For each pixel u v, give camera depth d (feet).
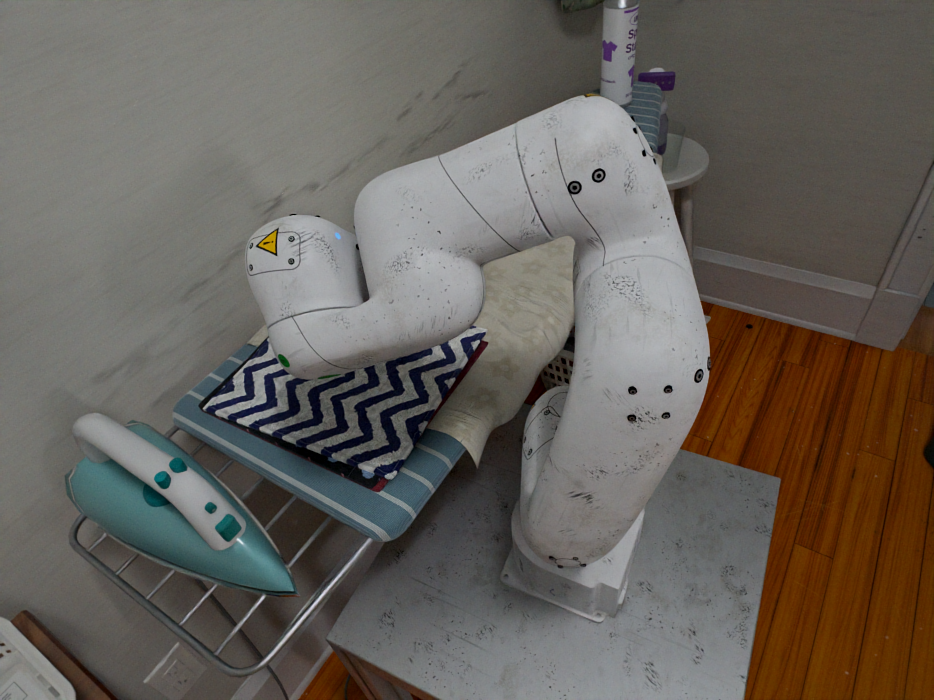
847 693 4.054
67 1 1.967
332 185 3.223
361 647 2.289
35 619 2.358
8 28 1.860
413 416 2.285
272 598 3.903
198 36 2.366
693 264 6.752
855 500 5.021
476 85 4.062
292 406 2.408
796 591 4.560
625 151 1.163
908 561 4.621
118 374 2.520
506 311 2.716
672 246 1.287
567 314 2.721
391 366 2.492
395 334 1.330
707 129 5.771
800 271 6.157
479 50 3.968
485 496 2.694
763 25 4.990
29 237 2.085
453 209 1.255
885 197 5.319
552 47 4.782
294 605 4.139
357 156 3.315
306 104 2.912
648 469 1.268
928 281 5.503
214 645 3.564
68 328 2.291
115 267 2.371
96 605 2.780
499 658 2.204
